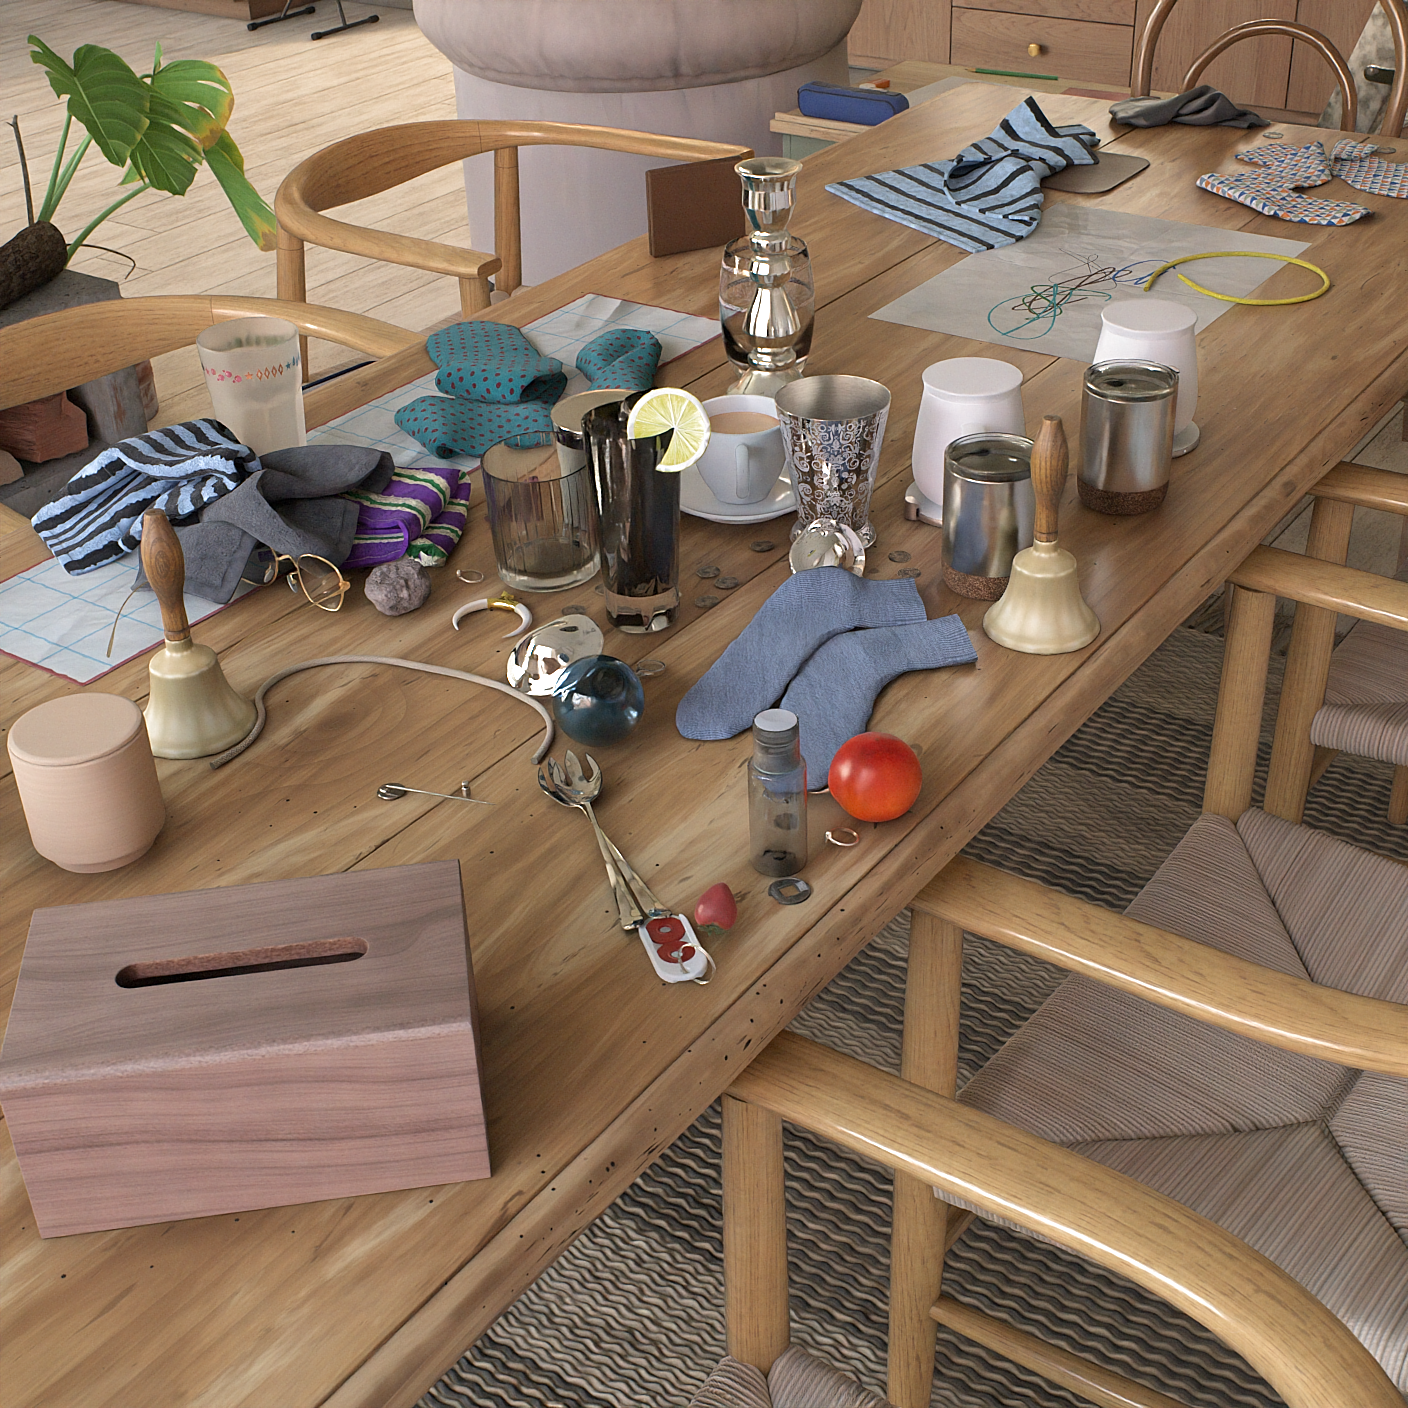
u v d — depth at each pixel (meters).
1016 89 2.655
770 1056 1.117
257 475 1.454
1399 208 2.166
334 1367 0.864
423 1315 0.890
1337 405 1.715
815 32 3.461
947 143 2.443
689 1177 2.003
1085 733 2.687
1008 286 1.999
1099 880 2.402
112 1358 0.873
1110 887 2.391
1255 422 1.691
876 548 1.515
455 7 3.428
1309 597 1.574
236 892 0.996
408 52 6.225
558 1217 0.943
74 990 0.934
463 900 1.007
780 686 1.327
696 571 1.489
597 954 1.103
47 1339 0.883
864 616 1.403
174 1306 0.897
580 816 1.220
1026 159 2.284
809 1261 1.901
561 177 3.543
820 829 1.199
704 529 1.554
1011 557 1.413
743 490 1.534
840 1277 1.883
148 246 4.653
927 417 1.517
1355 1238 1.329
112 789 1.156
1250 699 1.663
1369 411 1.723
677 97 3.438
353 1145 0.933
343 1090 0.915
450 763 1.277
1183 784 2.569
